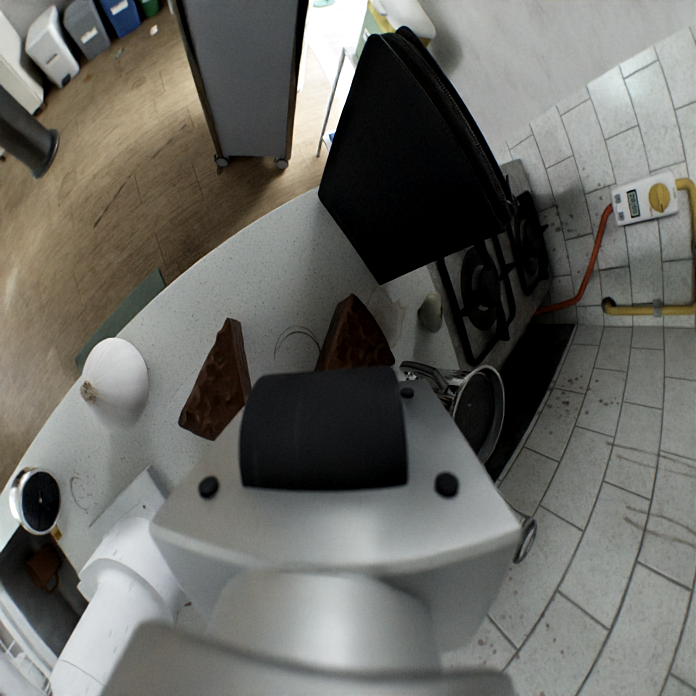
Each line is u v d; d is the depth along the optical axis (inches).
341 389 2.25
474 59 18.16
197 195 35.29
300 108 41.32
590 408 13.55
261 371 10.18
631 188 8.78
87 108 20.95
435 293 12.01
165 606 5.29
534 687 4.19
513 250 18.80
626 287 13.98
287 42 17.17
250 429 2.03
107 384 5.44
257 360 10.10
